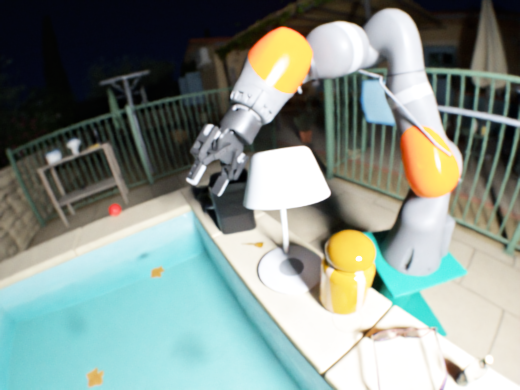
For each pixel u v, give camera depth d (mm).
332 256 396
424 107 469
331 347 392
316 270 577
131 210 1094
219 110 7599
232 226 786
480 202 1494
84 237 891
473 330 666
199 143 354
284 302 517
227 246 745
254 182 429
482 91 3540
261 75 361
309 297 519
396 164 2478
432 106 467
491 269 909
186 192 1210
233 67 6955
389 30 432
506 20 2148
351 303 416
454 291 885
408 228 613
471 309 760
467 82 3776
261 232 795
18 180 1827
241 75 381
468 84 3775
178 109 12179
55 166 3170
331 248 405
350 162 2703
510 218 1219
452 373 265
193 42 7851
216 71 6718
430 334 357
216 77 6883
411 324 392
